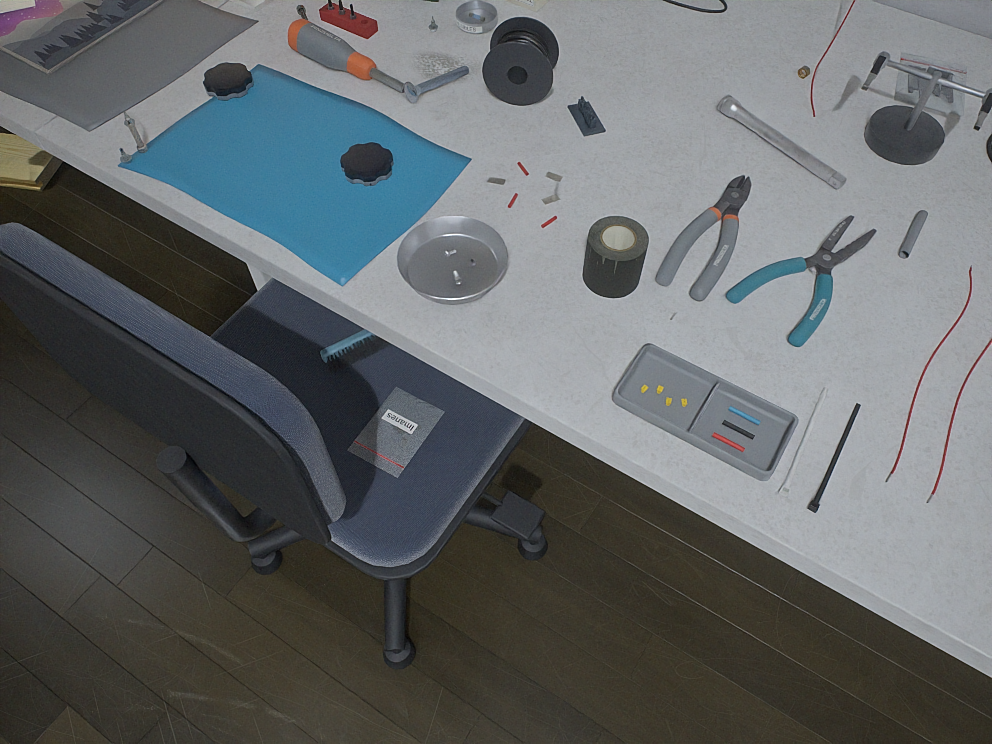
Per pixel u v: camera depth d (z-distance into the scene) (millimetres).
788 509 547
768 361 617
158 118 775
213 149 747
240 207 705
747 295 648
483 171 736
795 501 551
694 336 631
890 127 752
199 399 527
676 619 1235
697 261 675
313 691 1171
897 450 574
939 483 559
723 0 892
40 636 1212
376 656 1200
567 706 1162
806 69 809
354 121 772
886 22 877
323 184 722
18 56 823
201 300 1586
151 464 1379
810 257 668
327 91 798
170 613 1234
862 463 568
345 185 722
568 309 645
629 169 739
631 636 1220
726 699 1170
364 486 853
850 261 677
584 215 705
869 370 613
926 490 556
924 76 706
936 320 642
